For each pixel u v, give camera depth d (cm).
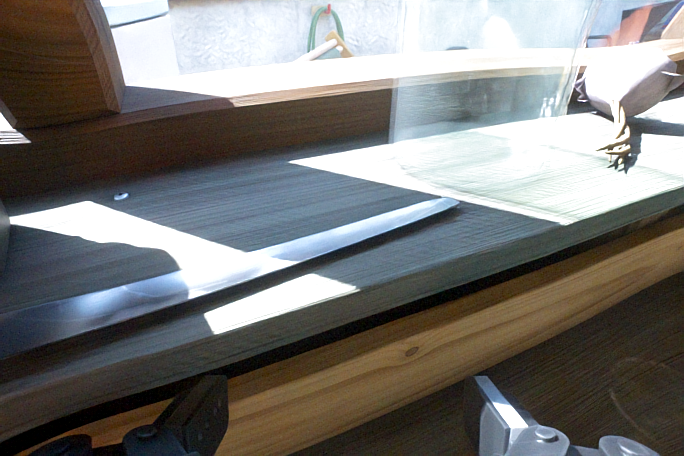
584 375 32.6
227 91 17.7
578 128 22.0
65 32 13.0
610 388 31.5
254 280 11.3
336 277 11.5
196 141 17.2
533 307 30.1
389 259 12.2
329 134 19.8
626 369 33.0
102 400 9.3
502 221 14.0
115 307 10.1
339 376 24.0
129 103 16.6
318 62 22.5
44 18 12.7
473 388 12.9
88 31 13.3
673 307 39.1
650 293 40.8
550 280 29.5
